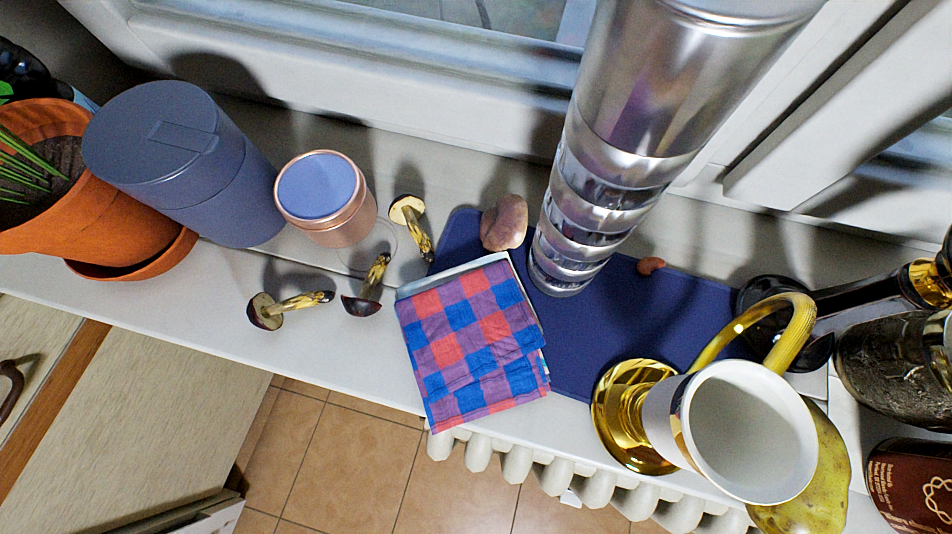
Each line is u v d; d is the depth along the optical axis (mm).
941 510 234
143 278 334
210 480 953
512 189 373
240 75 338
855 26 199
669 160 140
